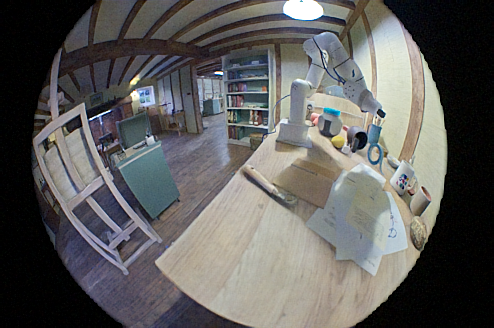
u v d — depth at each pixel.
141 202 0.780
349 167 0.309
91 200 0.344
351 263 0.077
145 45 0.926
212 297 0.078
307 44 0.284
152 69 2.281
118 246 0.526
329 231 0.150
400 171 0.134
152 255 0.608
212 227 0.194
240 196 0.265
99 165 0.427
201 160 2.072
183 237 0.169
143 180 0.800
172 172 1.760
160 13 0.485
